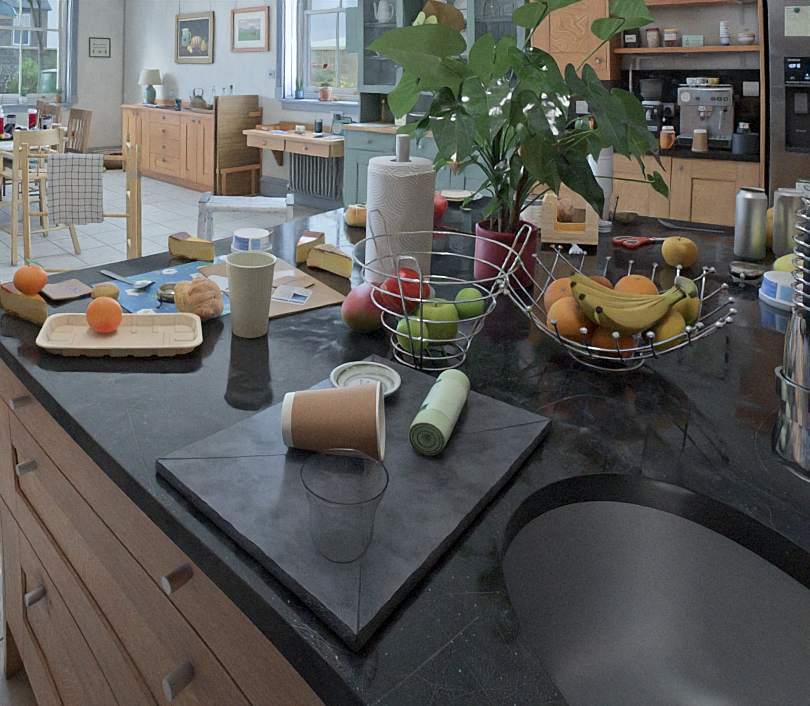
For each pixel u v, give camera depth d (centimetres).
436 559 43.8
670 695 47.6
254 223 501.4
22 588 93.8
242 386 77.7
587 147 120.5
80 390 74.5
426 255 107.3
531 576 51.4
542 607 51.2
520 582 50.4
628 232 144.2
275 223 501.2
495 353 84.5
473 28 413.5
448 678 34.5
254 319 93.8
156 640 59.8
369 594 39.7
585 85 97.6
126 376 79.4
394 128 444.8
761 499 49.0
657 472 53.2
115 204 559.3
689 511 50.4
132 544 62.9
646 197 293.9
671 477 52.3
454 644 36.8
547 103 104.7
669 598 50.5
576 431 61.7
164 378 79.4
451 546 45.9
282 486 53.6
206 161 611.6
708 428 59.5
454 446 59.1
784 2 239.7
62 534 80.7
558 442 60.0
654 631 50.4
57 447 79.4
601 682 48.6
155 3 779.9
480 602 40.0
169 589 51.4
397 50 106.2
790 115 243.1
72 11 780.6
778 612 45.2
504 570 48.3
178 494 54.0
